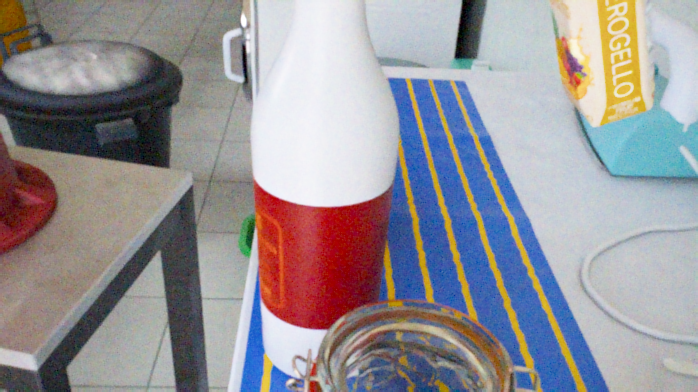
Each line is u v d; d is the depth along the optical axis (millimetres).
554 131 775
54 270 597
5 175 641
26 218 646
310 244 363
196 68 3091
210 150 2407
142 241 661
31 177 712
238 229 1988
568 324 486
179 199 736
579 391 431
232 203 2110
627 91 357
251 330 462
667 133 645
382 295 502
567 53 361
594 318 495
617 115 369
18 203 663
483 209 615
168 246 780
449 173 672
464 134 750
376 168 350
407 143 725
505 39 1635
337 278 378
